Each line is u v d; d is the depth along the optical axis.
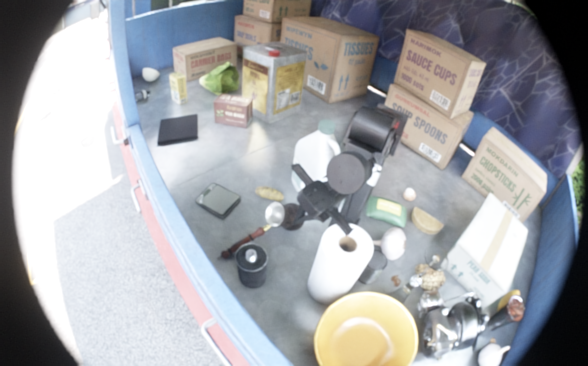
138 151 0.552
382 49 1.564
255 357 0.288
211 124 1.218
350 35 1.236
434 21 1.173
